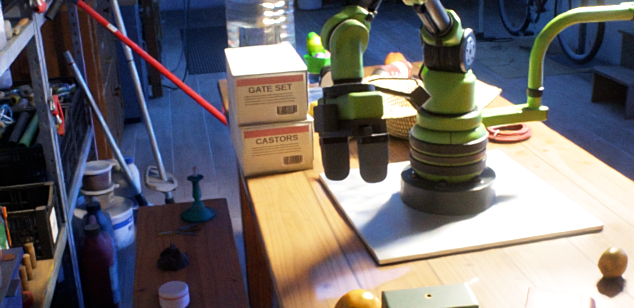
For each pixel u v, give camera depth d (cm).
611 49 546.1
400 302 87.5
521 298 114.8
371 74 241.9
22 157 242.0
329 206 148.9
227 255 207.9
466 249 129.0
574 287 117.1
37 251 216.5
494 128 185.1
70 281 247.7
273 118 163.1
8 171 243.3
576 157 167.6
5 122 266.9
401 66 225.1
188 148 420.2
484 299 114.9
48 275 205.6
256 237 245.1
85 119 328.2
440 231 134.3
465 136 138.1
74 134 288.9
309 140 165.7
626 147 393.1
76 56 326.3
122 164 325.4
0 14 181.7
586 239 131.6
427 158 140.2
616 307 111.4
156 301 187.0
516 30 597.4
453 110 137.9
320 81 227.6
